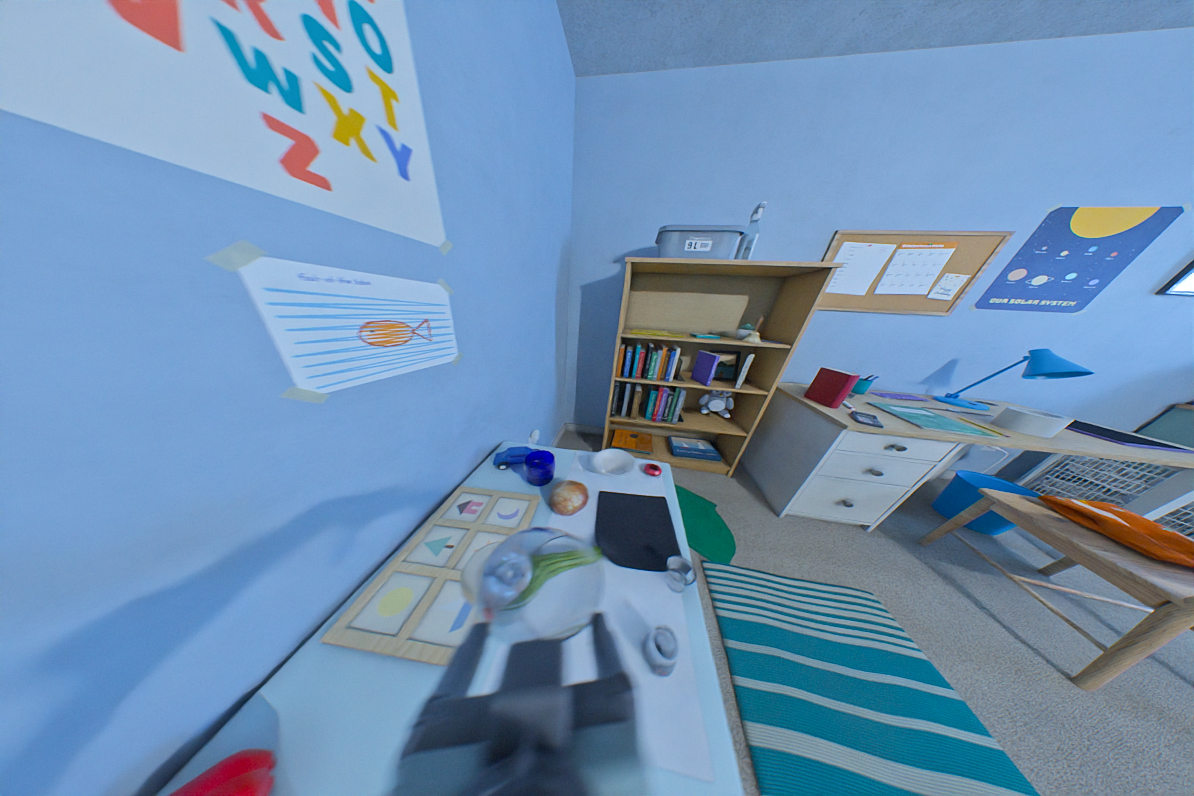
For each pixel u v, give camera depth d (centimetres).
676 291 124.5
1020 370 117.1
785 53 83.9
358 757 24.6
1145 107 78.4
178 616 22.9
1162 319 100.5
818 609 77.9
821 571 90.1
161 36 18.0
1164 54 73.7
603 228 119.1
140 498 20.1
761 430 137.1
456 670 10.9
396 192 36.2
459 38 42.6
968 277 103.8
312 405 30.4
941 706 59.4
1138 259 93.9
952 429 84.7
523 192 71.8
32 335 15.6
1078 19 70.6
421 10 35.7
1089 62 76.4
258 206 23.7
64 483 17.2
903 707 59.0
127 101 17.2
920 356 121.5
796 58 85.4
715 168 102.3
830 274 87.8
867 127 90.1
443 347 50.3
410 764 7.0
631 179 108.6
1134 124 80.2
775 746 52.7
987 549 102.6
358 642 32.1
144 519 20.4
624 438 156.4
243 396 24.7
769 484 123.1
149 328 19.3
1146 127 80.1
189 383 21.5
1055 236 94.8
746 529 106.0
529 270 83.8
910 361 123.3
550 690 7.8
